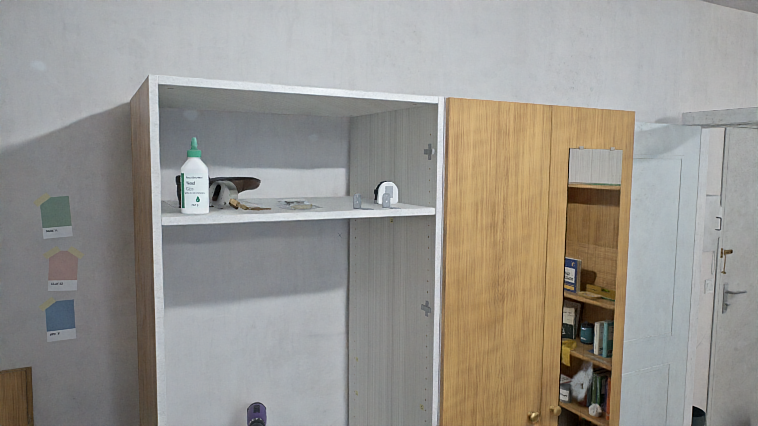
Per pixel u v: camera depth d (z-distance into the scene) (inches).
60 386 66.27
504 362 66.29
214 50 71.13
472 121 61.17
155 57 68.01
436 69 86.63
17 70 61.65
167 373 71.84
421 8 84.49
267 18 73.89
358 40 80.17
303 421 81.28
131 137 66.25
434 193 61.13
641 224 103.30
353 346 81.50
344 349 83.38
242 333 75.96
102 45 65.27
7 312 63.15
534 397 69.05
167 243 70.49
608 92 104.42
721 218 125.19
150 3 67.24
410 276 66.31
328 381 82.60
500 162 63.45
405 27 83.50
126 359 69.41
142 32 67.11
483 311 64.15
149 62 67.75
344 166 80.84
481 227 62.98
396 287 69.43
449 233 61.02
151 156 47.14
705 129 112.52
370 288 75.91
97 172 66.16
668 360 110.50
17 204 62.72
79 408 67.42
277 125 75.75
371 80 81.66
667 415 111.66
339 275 81.96
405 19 83.39
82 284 66.44
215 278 73.65
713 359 136.67
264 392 78.14
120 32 66.02
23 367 64.34
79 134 64.96
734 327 140.50
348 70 79.85
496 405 66.29
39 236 63.97
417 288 64.97
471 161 61.56
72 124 64.54
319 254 80.21
